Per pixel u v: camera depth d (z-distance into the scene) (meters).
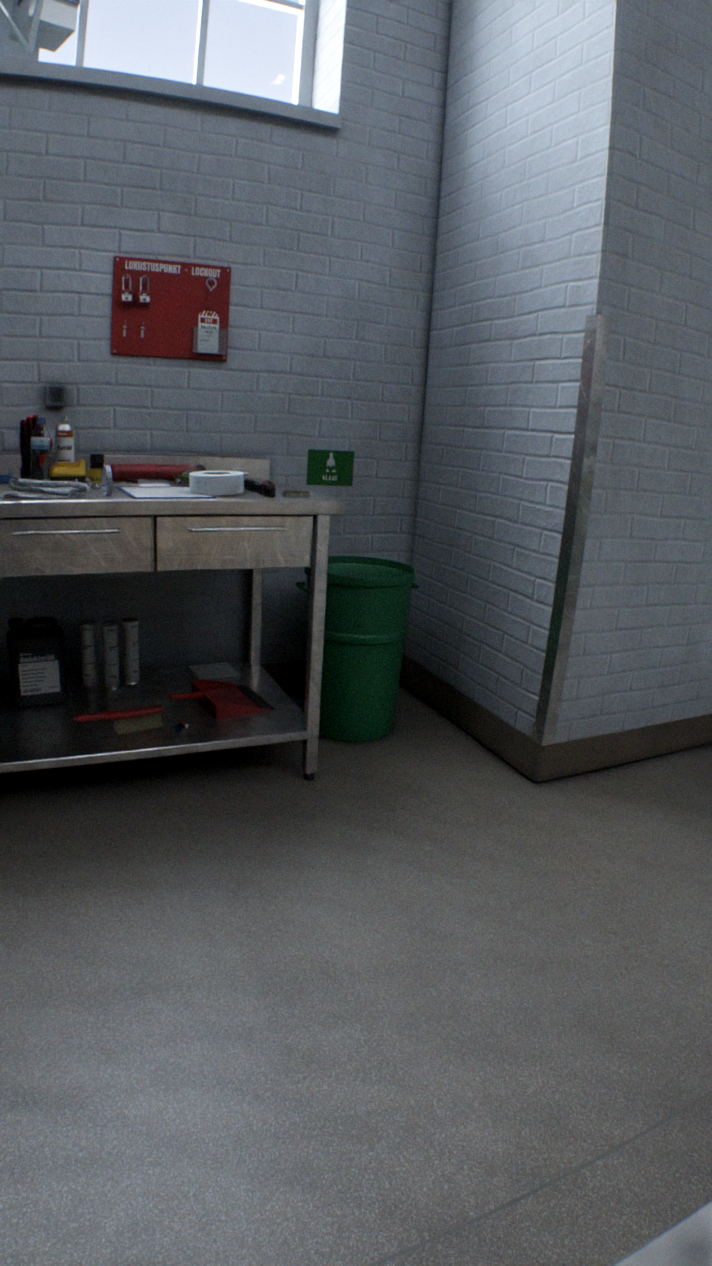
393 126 2.409
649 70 1.699
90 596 2.489
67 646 2.504
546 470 2.145
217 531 1.845
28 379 2.186
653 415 2.056
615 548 2.141
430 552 2.841
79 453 2.329
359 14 2.216
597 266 1.845
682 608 2.361
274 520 1.936
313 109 2.244
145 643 2.627
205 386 2.440
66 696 2.245
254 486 2.097
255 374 2.501
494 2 2.085
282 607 2.820
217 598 2.696
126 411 2.353
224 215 2.279
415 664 3.016
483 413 2.431
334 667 2.464
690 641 2.431
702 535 2.302
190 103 2.107
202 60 2.341
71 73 1.899
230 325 2.410
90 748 1.951
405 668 3.103
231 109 2.167
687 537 2.271
